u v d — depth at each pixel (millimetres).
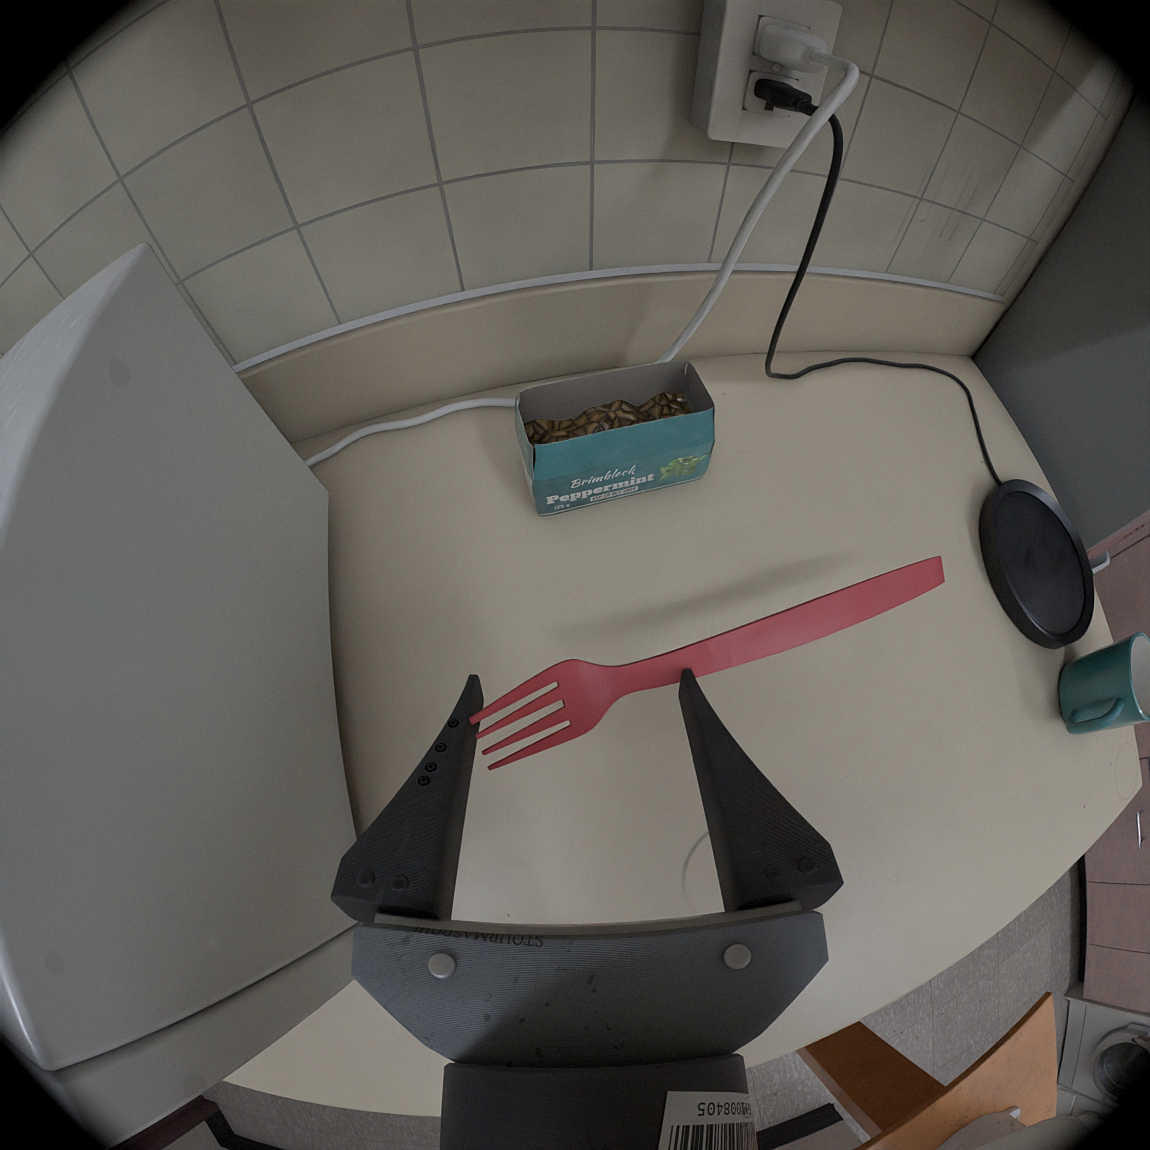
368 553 356
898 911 257
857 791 293
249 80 113
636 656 330
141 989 67
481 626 336
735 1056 58
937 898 257
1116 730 292
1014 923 901
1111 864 734
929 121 188
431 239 268
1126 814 722
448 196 240
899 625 338
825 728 311
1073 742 293
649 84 186
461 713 147
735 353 432
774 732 310
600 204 272
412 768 300
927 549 362
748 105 178
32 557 80
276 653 237
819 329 412
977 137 188
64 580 95
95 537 112
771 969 72
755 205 201
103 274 114
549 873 277
